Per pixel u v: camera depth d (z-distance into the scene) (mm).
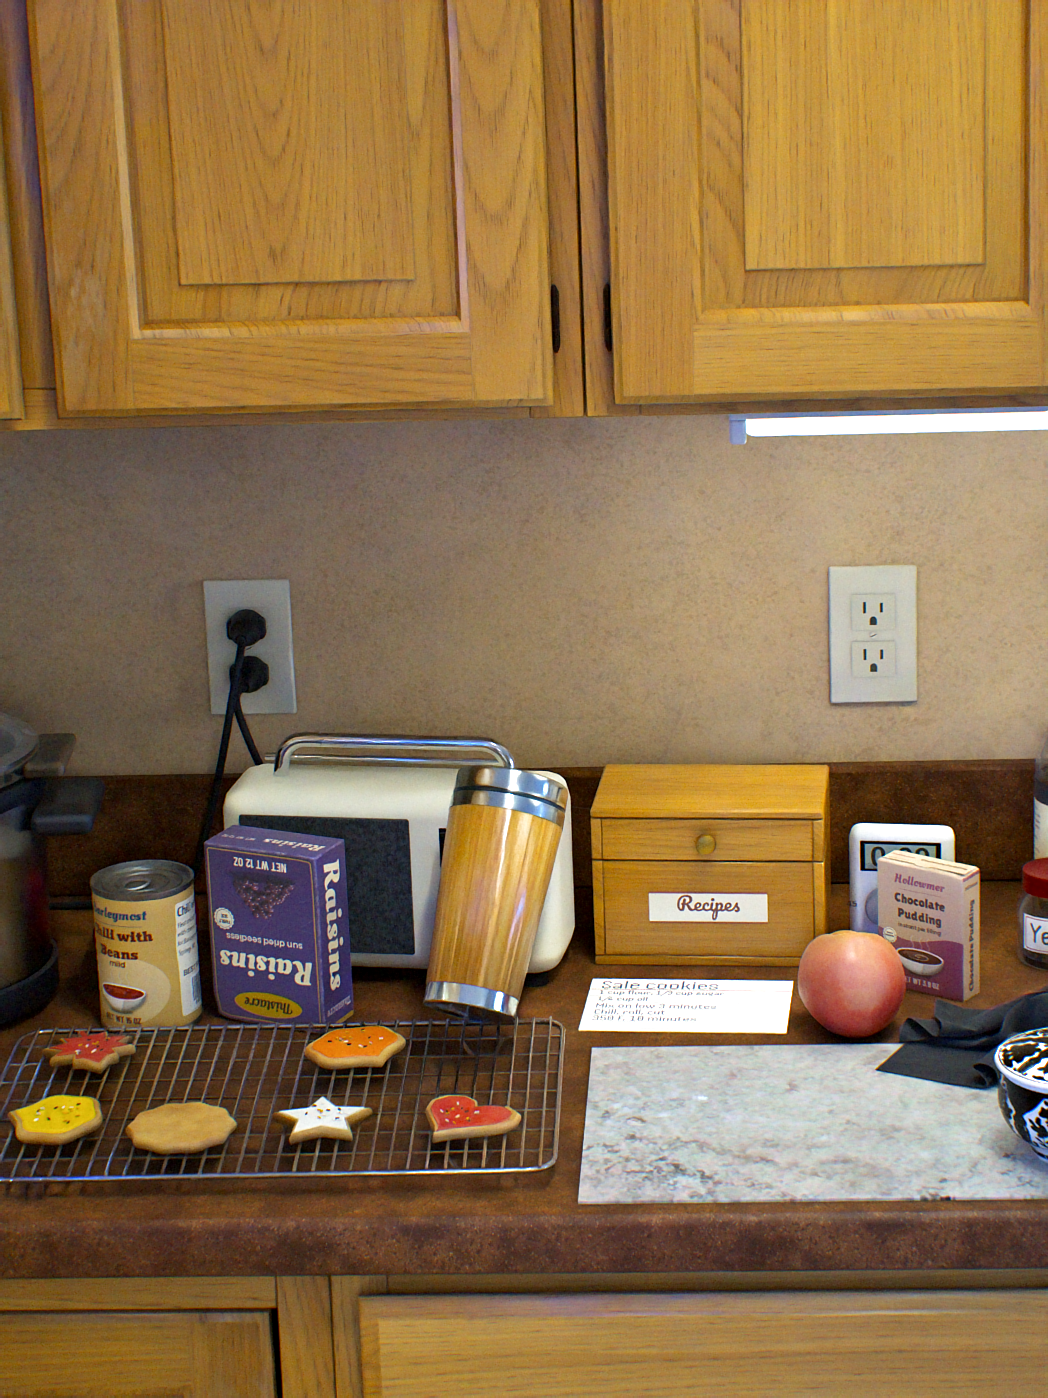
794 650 2840
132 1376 2391
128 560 2846
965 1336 2323
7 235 2444
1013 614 2822
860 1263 2298
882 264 2416
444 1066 2547
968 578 2815
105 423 2497
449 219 2430
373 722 2876
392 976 2718
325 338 2450
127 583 2852
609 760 2875
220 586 2844
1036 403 2459
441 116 2410
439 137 2414
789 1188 2326
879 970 2536
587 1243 2304
